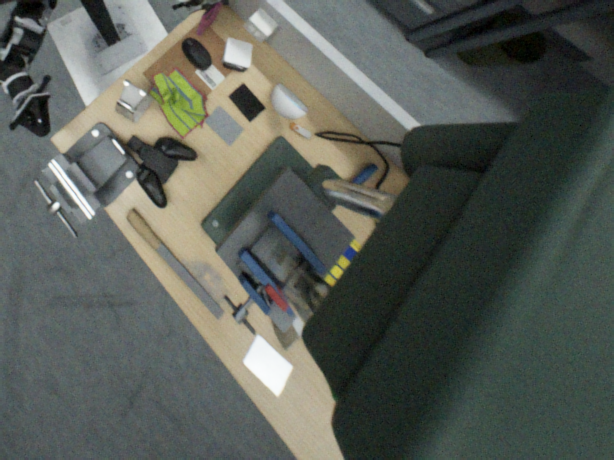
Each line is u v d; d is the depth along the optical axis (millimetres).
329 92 800
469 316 214
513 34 1382
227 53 832
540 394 187
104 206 729
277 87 785
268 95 836
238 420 1300
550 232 220
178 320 1401
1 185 1551
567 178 237
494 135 340
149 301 1420
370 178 779
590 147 242
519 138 292
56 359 1345
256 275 530
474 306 217
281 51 851
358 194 489
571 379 189
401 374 218
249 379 648
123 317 1398
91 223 1511
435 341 218
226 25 896
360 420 215
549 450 179
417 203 344
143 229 707
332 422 232
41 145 1615
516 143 290
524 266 215
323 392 645
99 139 775
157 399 1314
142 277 1448
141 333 1382
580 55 1803
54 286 1427
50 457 1248
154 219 735
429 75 1799
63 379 1325
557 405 185
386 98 673
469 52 1760
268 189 603
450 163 376
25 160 1590
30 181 1560
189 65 851
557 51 1870
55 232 1494
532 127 291
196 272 704
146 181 710
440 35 1880
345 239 577
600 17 1634
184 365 1352
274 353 661
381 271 312
